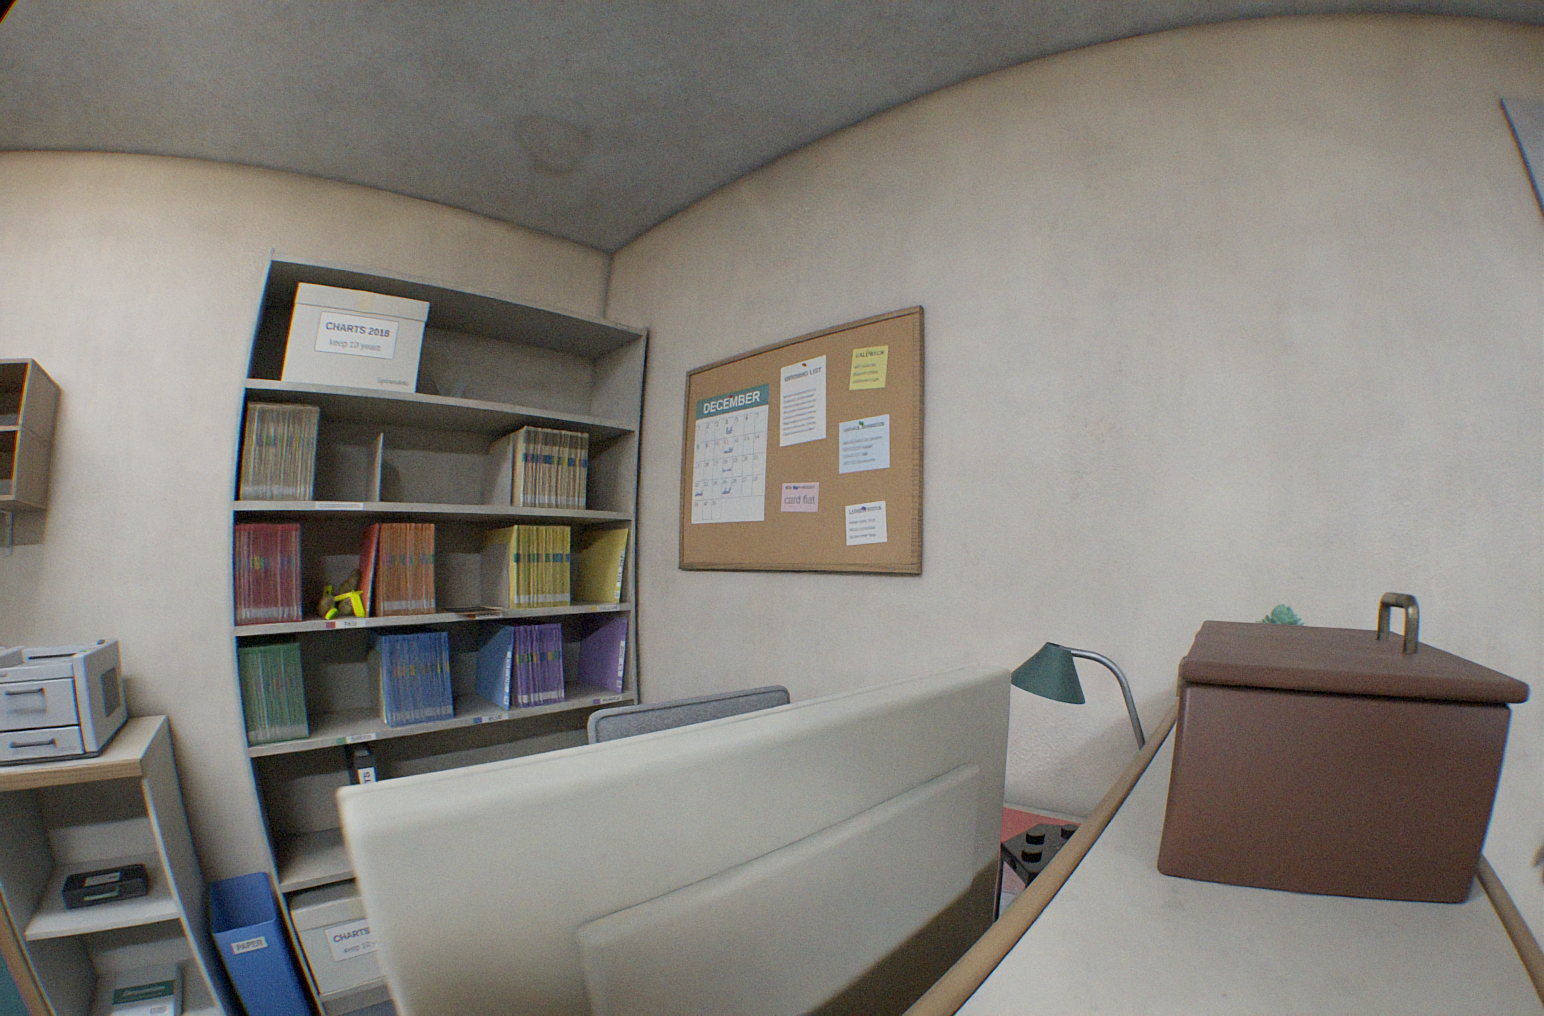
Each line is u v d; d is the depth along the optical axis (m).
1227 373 0.933
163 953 0.765
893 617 1.369
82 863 0.593
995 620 1.229
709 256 1.693
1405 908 0.189
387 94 0.865
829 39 1.018
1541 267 0.536
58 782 0.440
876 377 1.343
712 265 1.684
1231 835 0.241
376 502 1.210
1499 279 0.597
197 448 0.956
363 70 0.748
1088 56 0.979
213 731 1.034
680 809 0.214
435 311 1.395
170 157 0.615
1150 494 1.036
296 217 1.047
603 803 0.188
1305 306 0.832
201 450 0.968
